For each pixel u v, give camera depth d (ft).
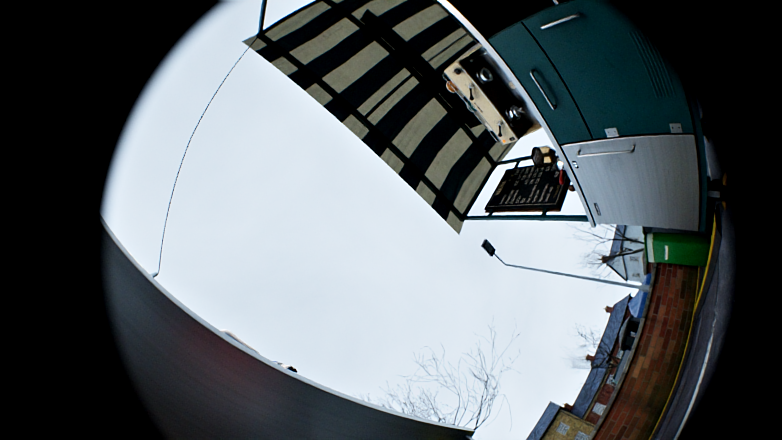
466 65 3.833
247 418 1.358
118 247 0.787
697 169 1.697
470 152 8.015
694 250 3.763
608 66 1.744
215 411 1.216
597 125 2.574
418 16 5.854
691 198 2.083
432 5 5.872
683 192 2.159
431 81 6.535
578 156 3.099
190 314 1.171
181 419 1.025
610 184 3.216
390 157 6.451
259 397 1.420
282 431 1.506
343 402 1.772
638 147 2.327
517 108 4.279
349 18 5.119
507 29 2.131
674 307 5.250
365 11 4.822
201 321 1.227
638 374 5.221
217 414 1.223
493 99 4.228
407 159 6.577
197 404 1.136
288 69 4.684
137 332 0.885
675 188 2.249
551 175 5.963
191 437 1.047
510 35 2.191
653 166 2.340
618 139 2.488
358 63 5.833
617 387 5.494
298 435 1.576
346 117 5.694
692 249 3.808
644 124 1.997
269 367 1.465
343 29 5.286
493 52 2.562
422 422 2.214
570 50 1.906
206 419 1.162
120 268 0.804
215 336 1.257
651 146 2.141
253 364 1.403
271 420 1.462
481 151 8.059
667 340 4.954
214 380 1.237
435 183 7.397
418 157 7.061
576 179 3.696
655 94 1.536
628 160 2.620
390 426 2.023
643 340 5.702
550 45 2.013
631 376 5.382
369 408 1.896
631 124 2.157
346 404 1.786
